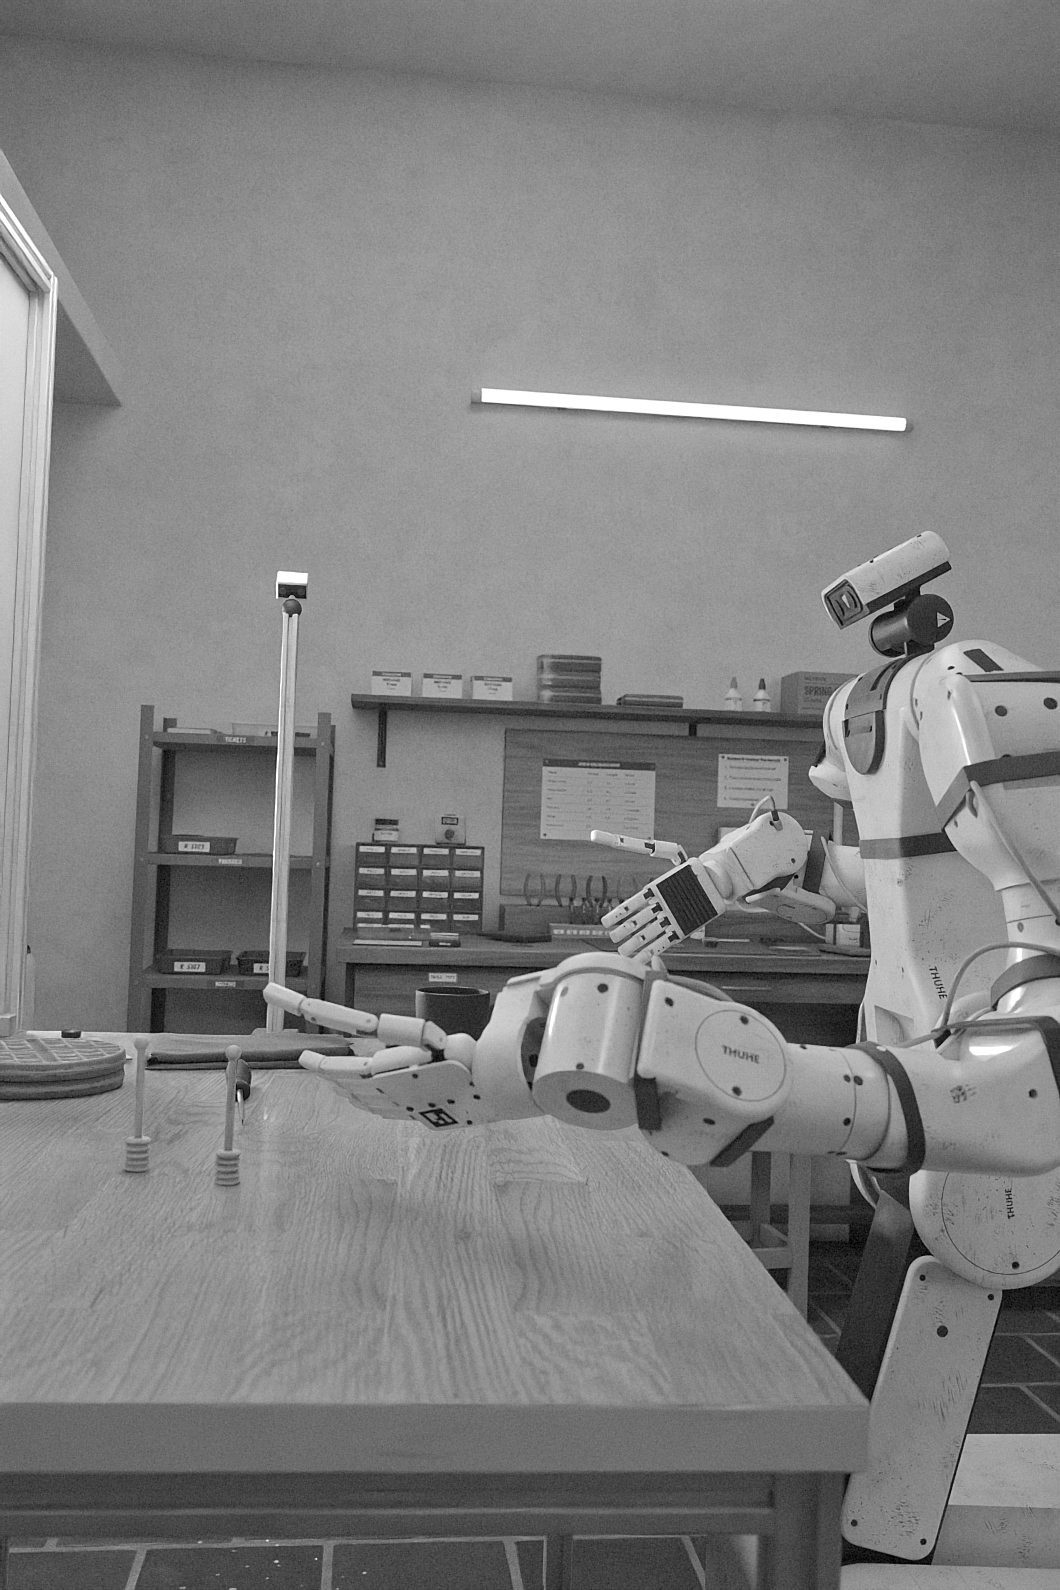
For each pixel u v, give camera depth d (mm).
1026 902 1031
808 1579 706
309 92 3527
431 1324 787
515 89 3589
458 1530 686
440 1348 751
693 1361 744
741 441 3628
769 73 3501
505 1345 758
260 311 3494
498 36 3379
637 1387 706
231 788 3448
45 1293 817
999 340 3720
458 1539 2006
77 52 3463
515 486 3555
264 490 3481
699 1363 741
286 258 3506
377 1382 701
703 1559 1969
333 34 3394
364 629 3498
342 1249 923
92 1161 1141
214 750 3345
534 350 3572
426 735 3508
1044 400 3729
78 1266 869
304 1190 1071
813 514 3644
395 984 2918
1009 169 3739
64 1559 1912
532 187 3586
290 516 3486
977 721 1043
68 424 3431
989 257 3724
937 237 3709
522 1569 1926
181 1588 1850
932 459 3687
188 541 3455
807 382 3654
